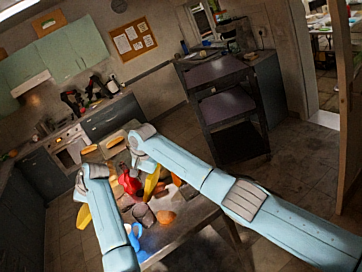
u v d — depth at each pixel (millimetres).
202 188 583
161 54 3939
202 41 3658
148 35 3723
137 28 3607
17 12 2305
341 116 1080
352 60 953
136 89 3926
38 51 2837
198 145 3066
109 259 476
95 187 603
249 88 2602
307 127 2476
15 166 2831
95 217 556
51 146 2965
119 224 551
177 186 1121
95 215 557
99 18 3302
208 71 2072
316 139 2255
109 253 487
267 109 2591
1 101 2730
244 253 1168
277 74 2512
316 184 1806
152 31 3724
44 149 2968
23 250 1885
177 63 3914
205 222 920
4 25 2462
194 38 4017
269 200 481
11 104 2807
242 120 3164
